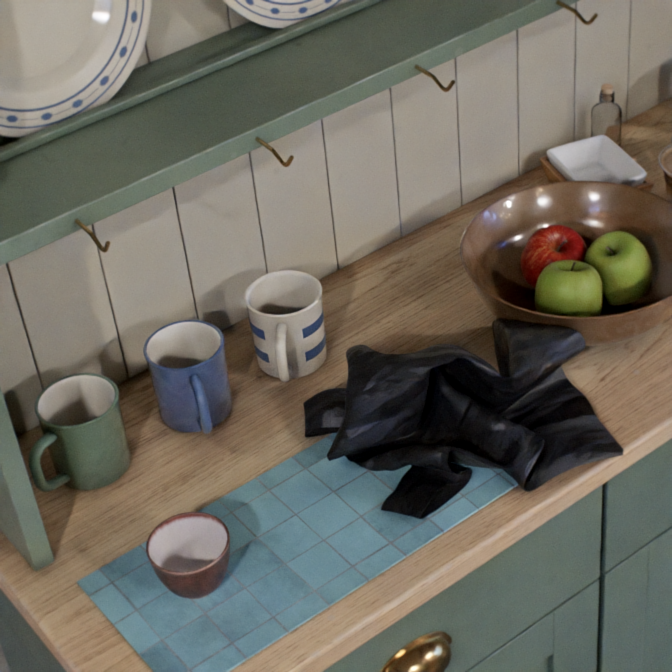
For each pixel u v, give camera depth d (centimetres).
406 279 172.0
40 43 132.9
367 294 170.4
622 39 187.8
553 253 161.2
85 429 142.4
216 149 129.7
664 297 160.8
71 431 142.3
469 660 148.4
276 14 145.3
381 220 175.3
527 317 152.1
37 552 138.4
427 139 173.8
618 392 152.5
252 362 162.2
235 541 140.0
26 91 132.7
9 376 151.2
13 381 151.8
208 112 134.5
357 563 136.3
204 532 135.9
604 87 183.8
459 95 173.7
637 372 154.8
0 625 164.6
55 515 145.6
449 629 143.2
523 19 146.6
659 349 157.5
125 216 150.9
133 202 126.6
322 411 151.4
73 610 135.2
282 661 128.2
